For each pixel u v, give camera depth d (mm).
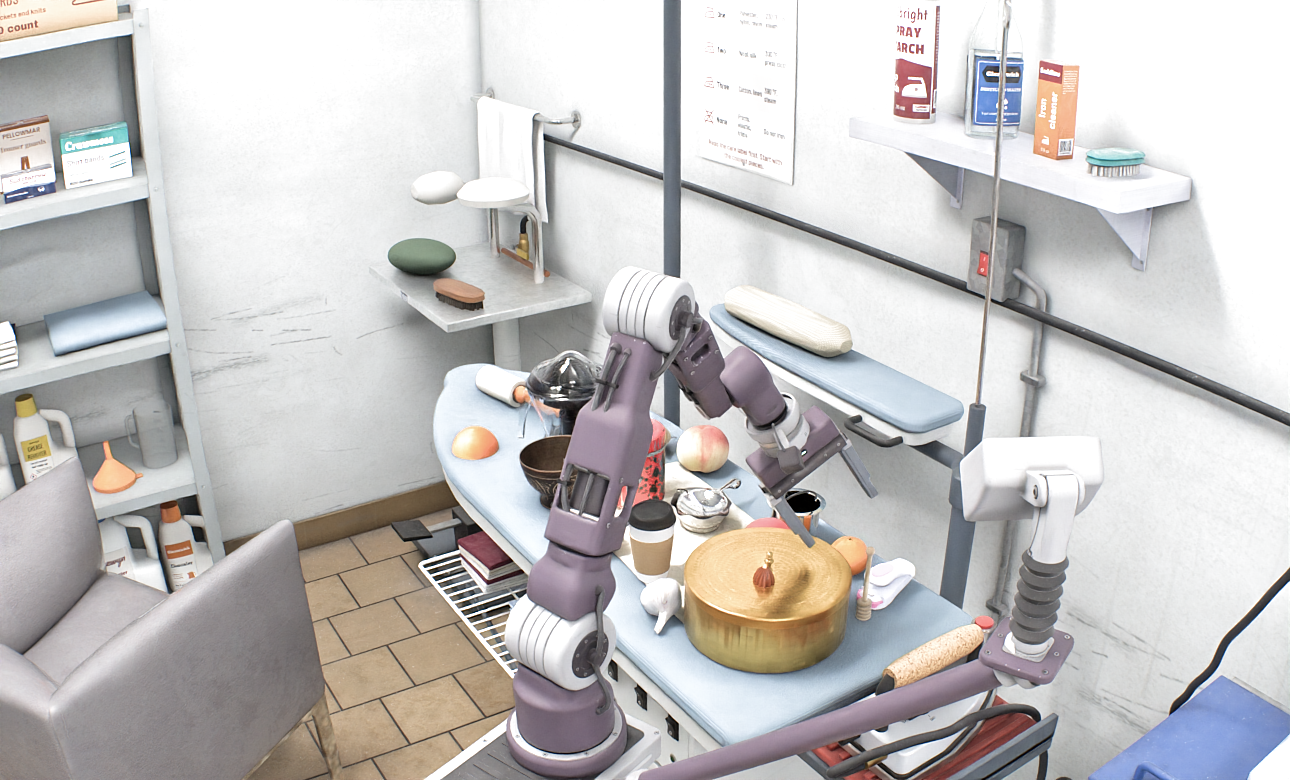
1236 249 1338
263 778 2399
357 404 3284
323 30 2837
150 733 1728
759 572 1399
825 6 1899
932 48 1586
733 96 2177
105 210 2664
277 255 2989
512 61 2956
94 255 2686
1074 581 1712
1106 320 1556
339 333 3175
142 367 2864
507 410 2083
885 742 1196
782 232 2157
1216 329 1394
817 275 2098
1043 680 755
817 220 2061
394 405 3356
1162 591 1560
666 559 1542
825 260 2068
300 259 3032
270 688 2054
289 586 2091
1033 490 739
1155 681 1598
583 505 1072
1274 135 1246
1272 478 1359
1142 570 1587
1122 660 1651
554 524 1078
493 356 3494
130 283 2770
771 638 1348
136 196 2326
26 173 2260
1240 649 1448
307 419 3207
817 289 2107
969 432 1509
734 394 1288
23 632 2015
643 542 1519
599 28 2545
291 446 3205
